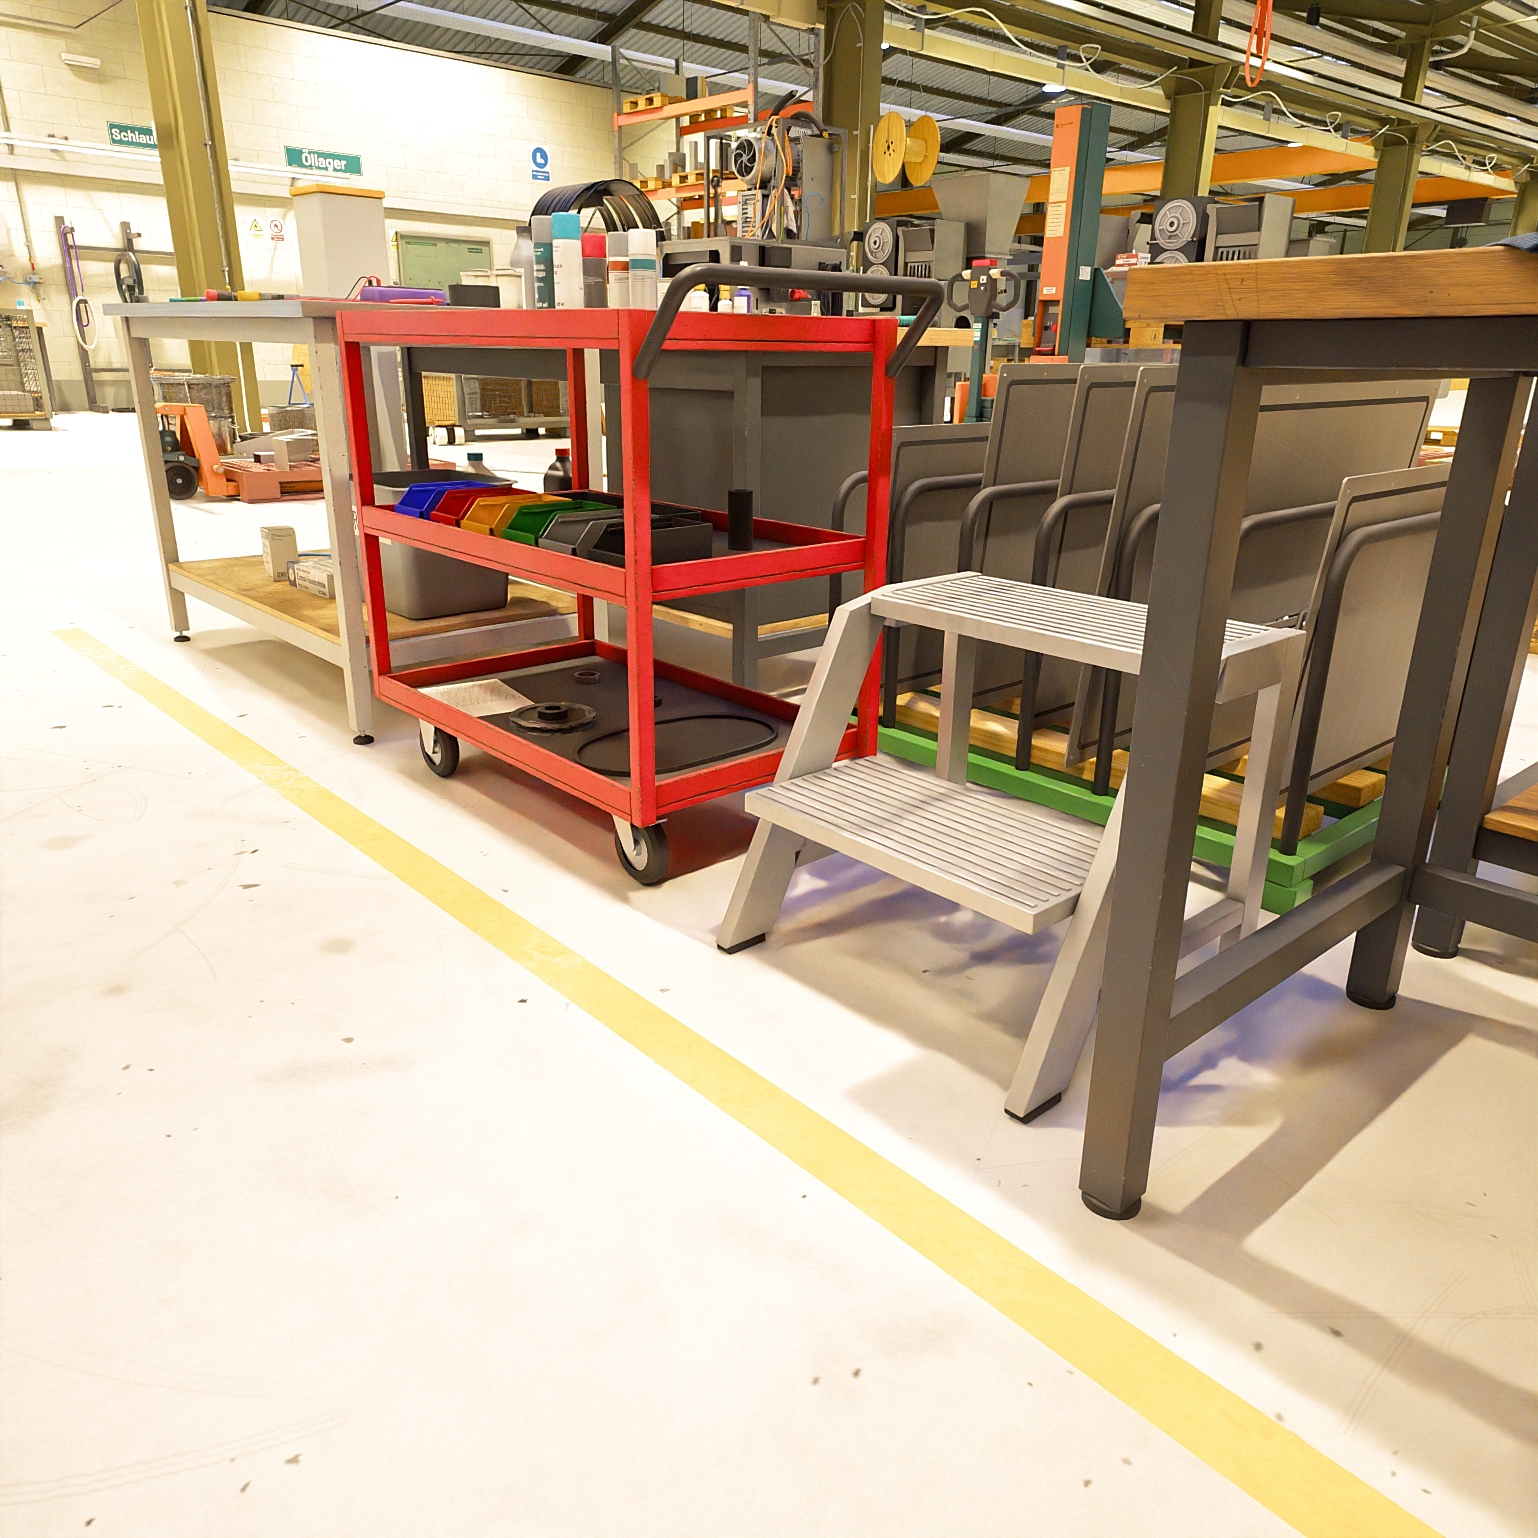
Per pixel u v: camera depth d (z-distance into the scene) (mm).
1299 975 1703
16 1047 1489
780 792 1659
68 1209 1218
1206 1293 1129
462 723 2158
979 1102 1403
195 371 10407
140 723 2721
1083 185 5986
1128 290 959
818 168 7574
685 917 1842
